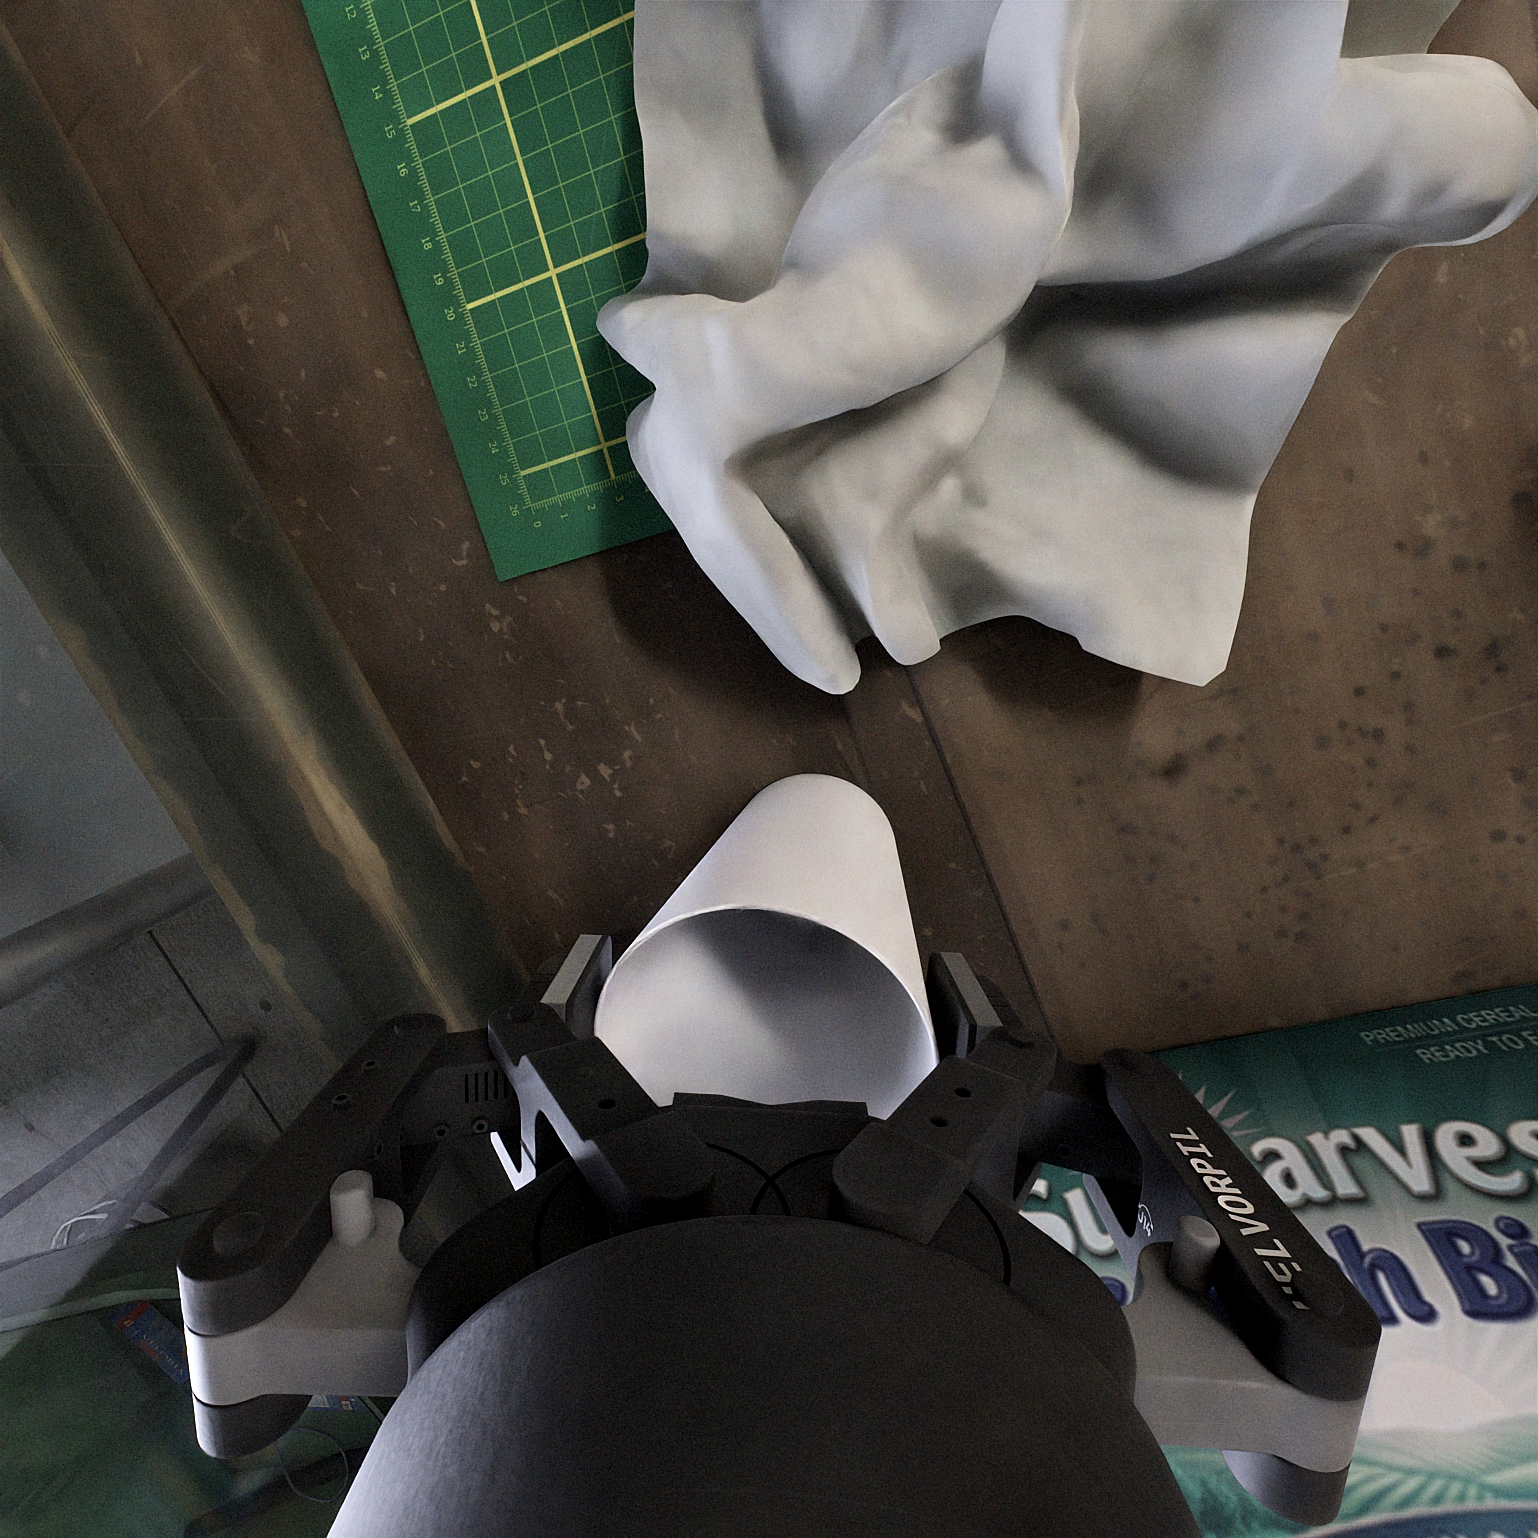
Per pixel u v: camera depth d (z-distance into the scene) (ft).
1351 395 0.692
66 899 1.595
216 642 0.790
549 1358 0.181
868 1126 0.343
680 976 0.724
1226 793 0.811
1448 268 0.655
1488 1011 0.793
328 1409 2.736
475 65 0.729
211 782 0.842
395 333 0.822
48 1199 4.544
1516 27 0.605
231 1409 0.292
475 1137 0.928
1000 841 0.869
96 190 0.833
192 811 0.859
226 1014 3.858
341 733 0.881
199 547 0.793
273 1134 4.051
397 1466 0.180
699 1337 0.175
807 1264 0.195
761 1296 0.185
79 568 0.793
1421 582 0.725
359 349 0.834
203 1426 0.295
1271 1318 0.288
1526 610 0.717
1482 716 0.749
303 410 0.864
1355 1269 0.613
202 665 0.801
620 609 0.867
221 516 0.833
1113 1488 0.167
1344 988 0.850
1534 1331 0.537
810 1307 0.182
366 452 0.866
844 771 0.877
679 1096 0.411
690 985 0.735
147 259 0.845
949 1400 0.167
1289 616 0.753
